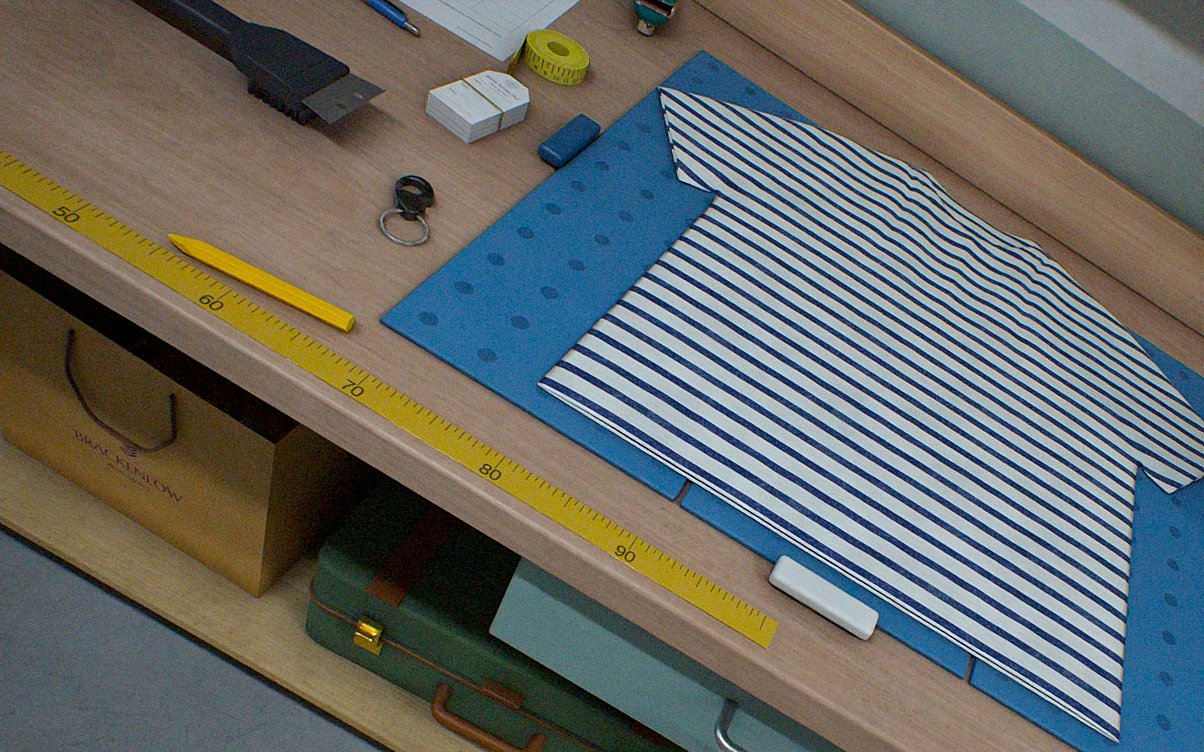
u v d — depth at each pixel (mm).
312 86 737
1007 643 738
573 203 834
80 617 1368
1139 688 780
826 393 821
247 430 1041
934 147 1169
